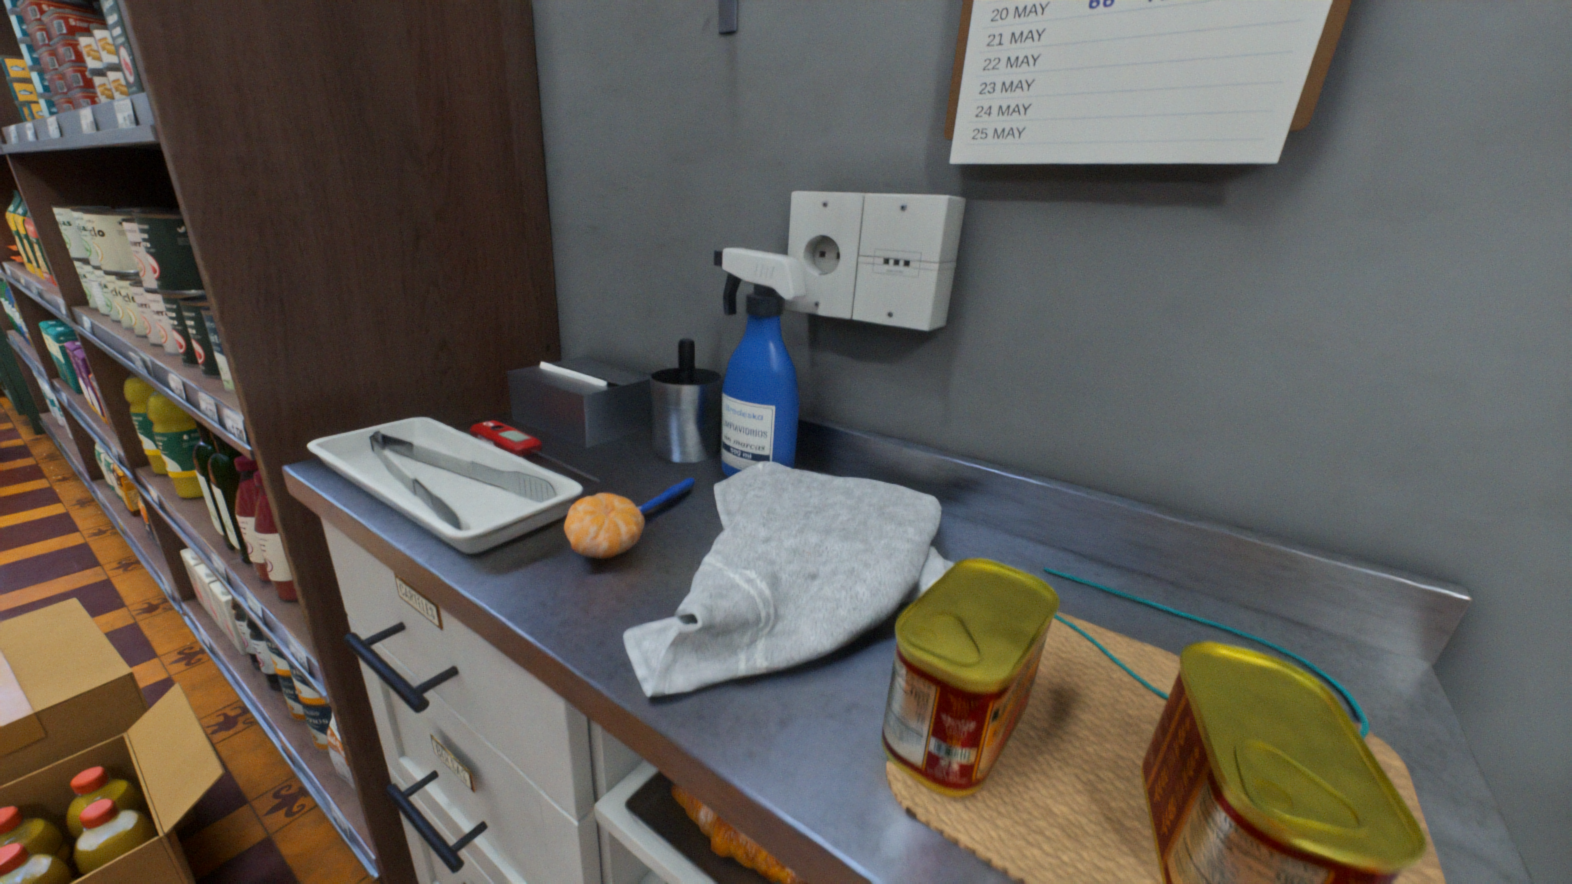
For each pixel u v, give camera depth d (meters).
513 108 0.744
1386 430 0.394
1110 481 0.501
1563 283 0.335
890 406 0.601
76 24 0.706
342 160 0.618
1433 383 0.375
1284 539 0.442
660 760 0.325
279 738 1.094
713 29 0.597
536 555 0.470
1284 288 0.403
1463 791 0.307
